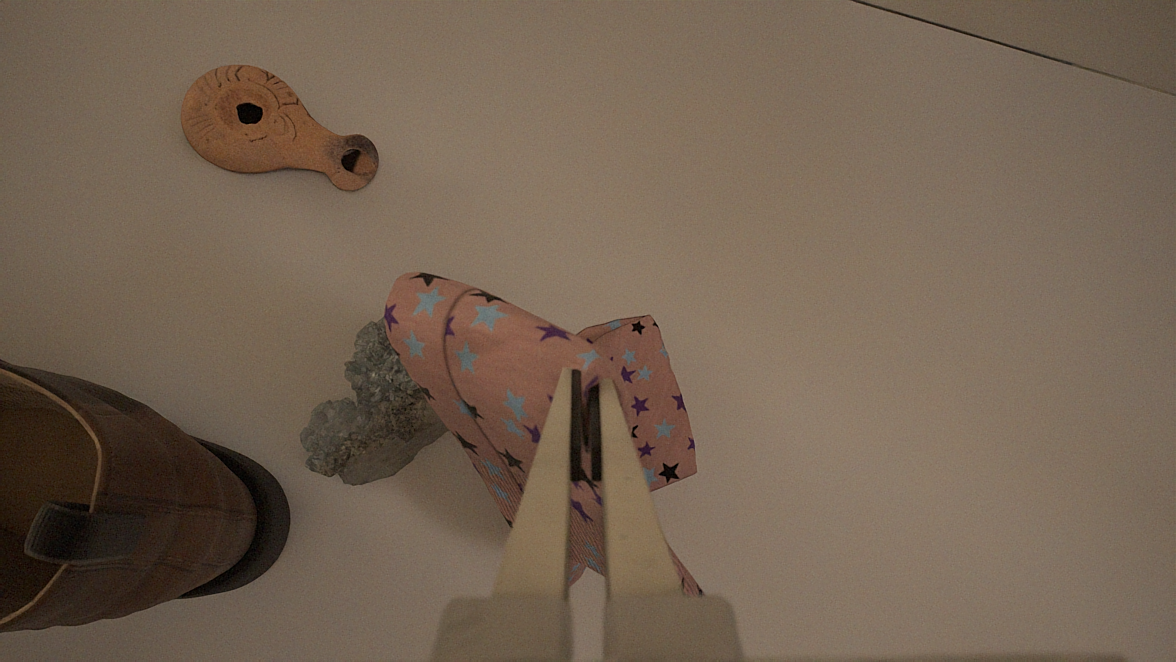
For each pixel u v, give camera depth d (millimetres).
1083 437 442
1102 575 423
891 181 470
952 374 443
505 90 457
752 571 404
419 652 377
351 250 424
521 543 108
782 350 436
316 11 457
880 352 442
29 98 425
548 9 474
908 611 407
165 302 406
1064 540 426
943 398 439
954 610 410
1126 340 460
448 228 433
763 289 444
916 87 489
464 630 89
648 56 473
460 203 437
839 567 409
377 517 391
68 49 435
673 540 404
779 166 464
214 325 406
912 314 450
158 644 366
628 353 412
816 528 413
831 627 401
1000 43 806
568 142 453
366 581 383
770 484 416
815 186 464
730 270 444
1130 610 420
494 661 85
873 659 75
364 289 419
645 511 116
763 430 423
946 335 449
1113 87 505
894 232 462
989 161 481
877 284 452
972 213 470
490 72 459
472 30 465
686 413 413
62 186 415
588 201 446
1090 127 495
